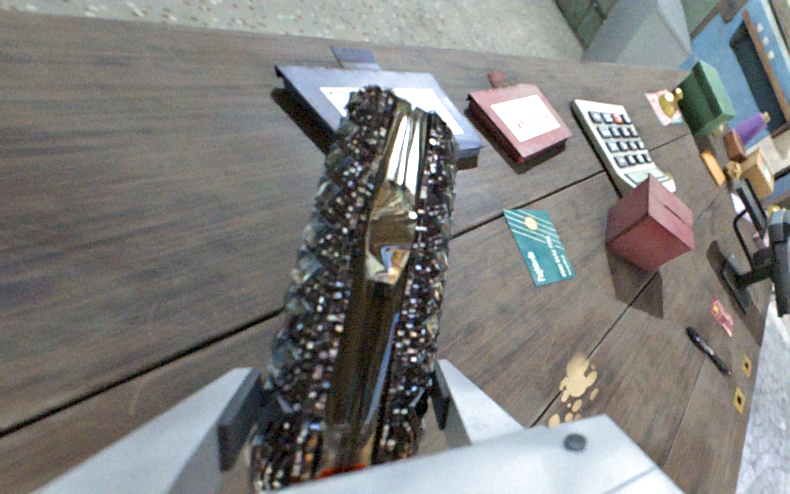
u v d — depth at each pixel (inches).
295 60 7.99
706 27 68.50
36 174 5.00
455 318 9.09
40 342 4.65
